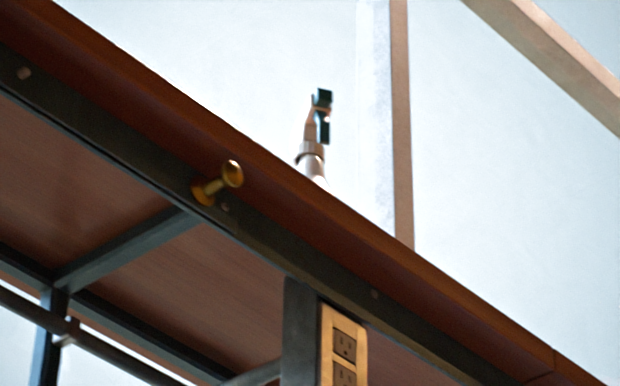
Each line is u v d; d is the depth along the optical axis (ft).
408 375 5.920
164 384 5.420
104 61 4.532
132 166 4.654
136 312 5.589
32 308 5.067
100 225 5.168
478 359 5.771
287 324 5.248
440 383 5.966
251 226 5.016
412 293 5.472
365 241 5.228
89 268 5.227
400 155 8.140
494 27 10.233
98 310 5.442
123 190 5.013
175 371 5.915
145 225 5.097
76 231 5.196
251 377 5.393
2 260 5.192
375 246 5.257
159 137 4.796
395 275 5.384
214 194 4.886
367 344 5.746
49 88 4.506
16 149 4.851
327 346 5.107
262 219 5.078
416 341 5.494
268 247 5.041
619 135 11.107
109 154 4.608
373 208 7.989
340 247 5.254
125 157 4.644
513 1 10.068
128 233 5.145
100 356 5.260
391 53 8.516
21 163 4.907
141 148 4.720
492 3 10.054
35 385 5.095
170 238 5.076
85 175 4.953
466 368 5.680
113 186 4.997
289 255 5.113
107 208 5.092
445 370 5.564
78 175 4.953
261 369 5.372
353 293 5.311
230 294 5.489
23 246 5.269
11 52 4.442
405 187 8.046
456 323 5.625
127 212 5.108
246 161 4.888
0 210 5.107
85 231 5.196
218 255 5.299
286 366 5.149
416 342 5.492
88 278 5.267
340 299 5.237
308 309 5.210
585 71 10.568
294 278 5.101
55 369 5.153
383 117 8.288
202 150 4.845
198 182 4.837
